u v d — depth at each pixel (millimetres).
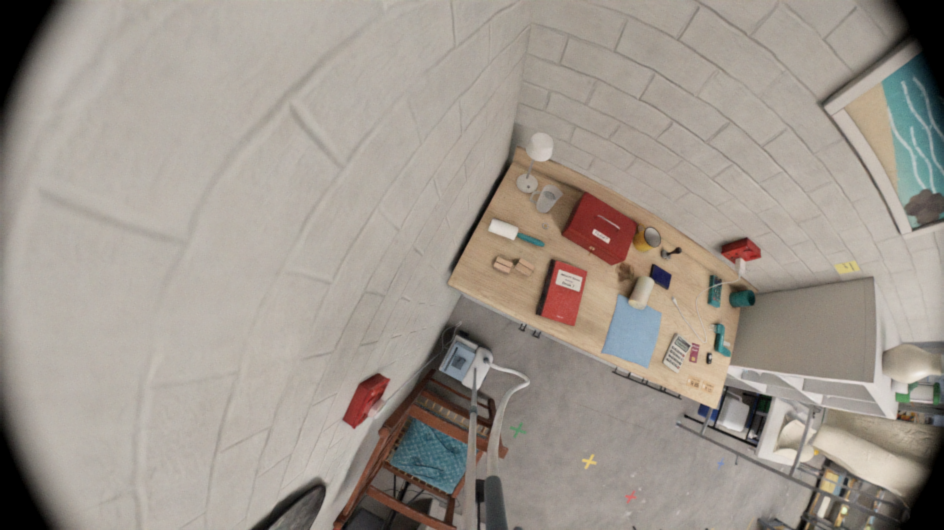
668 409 1428
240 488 159
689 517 1131
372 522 1188
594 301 768
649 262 795
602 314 757
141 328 63
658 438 1376
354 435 593
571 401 1494
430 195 403
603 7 277
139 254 57
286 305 188
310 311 228
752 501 1046
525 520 1267
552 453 1402
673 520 1147
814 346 360
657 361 710
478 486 1335
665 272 770
